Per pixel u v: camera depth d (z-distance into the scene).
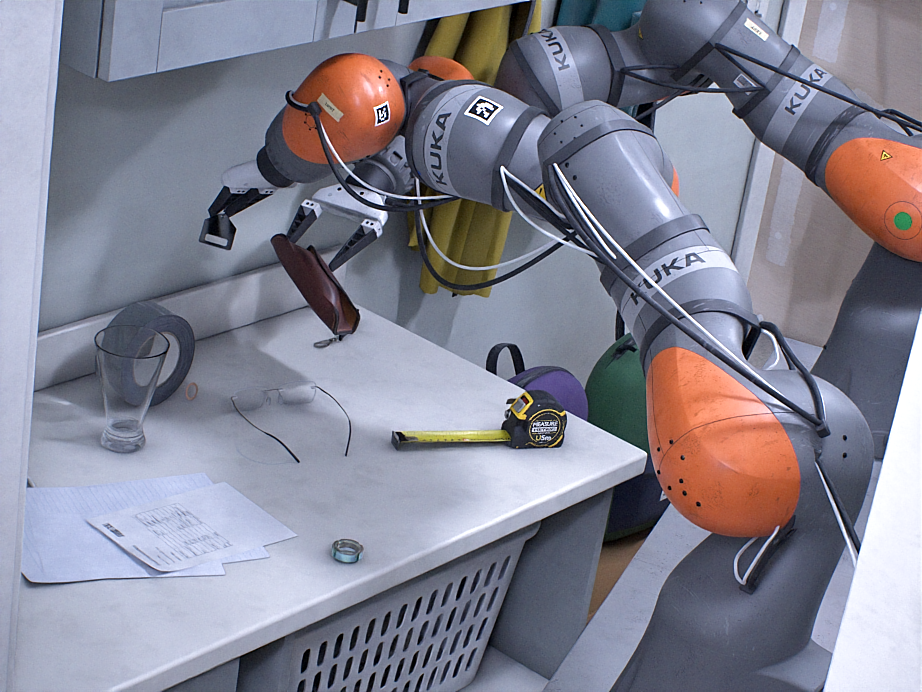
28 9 1.830
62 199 2.906
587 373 4.065
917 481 1.227
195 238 3.130
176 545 2.678
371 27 2.732
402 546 2.759
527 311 3.838
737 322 2.406
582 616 3.219
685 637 2.399
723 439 2.277
